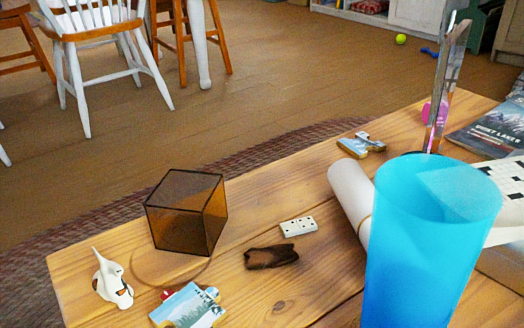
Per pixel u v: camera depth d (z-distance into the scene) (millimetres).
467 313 421
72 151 1732
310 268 483
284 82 2261
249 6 3849
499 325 407
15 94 2302
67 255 520
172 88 2263
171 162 1623
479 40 2418
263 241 524
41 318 1021
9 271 1160
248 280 472
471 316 418
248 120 1898
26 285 1115
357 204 505
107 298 453
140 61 2455
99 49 2935
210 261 500
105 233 552
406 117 788
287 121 1871
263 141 1728
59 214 1381
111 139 1804
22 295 1087
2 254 1219
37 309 1045
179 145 1733
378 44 2729
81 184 1524
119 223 1315
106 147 1747
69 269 500
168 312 428
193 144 1735
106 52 2866
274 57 2616
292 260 490
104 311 447
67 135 1855
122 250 523
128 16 1755
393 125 764
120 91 2259
